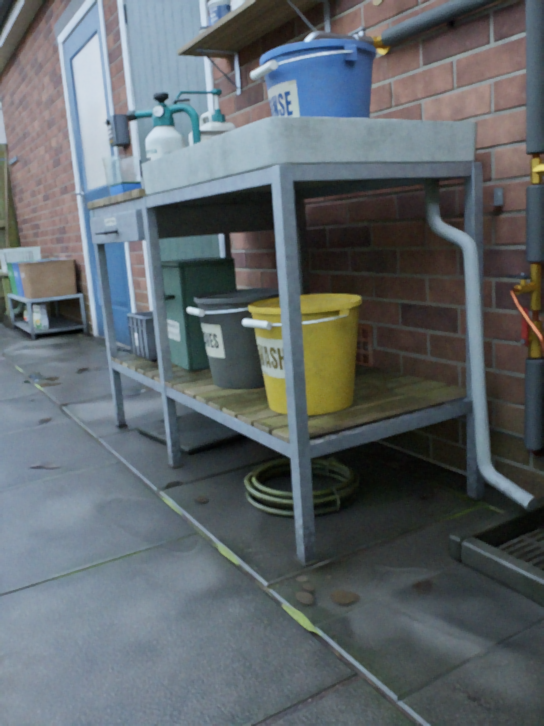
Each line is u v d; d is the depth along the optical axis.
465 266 1.409
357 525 1.477
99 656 1.073
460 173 1.386
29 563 1.406
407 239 1.759
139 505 1.675
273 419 1.421
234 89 2.438
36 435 2.363
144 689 0.986
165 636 1.116
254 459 1.953
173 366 2.083
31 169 5.868
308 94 1.247
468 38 1.474
